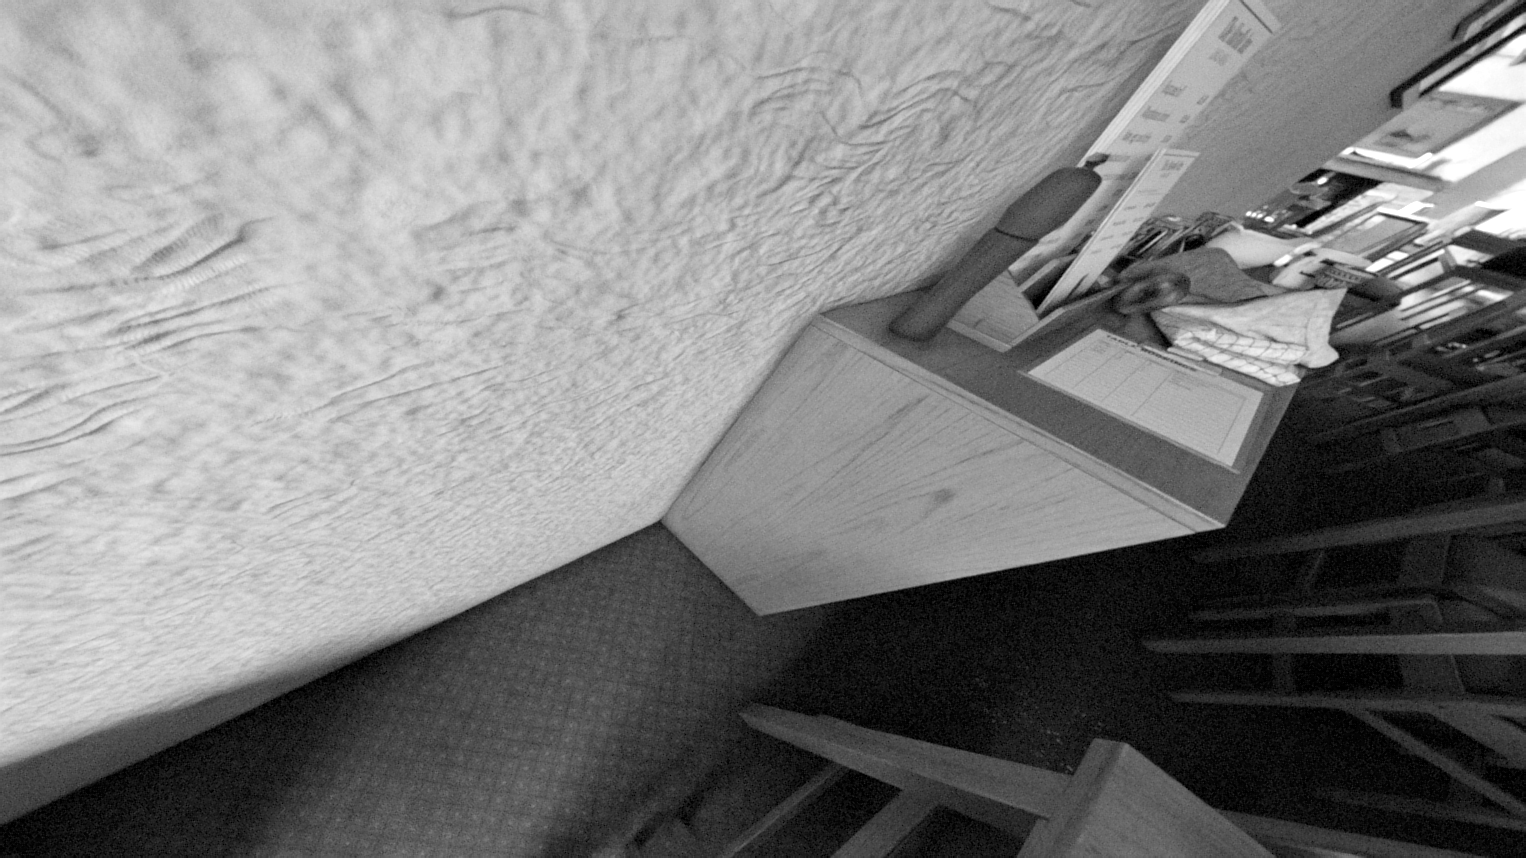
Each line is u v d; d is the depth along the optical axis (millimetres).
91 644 346
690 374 464
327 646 682
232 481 266
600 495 704
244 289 173
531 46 151
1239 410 449
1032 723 978
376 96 143
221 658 506
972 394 401
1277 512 1676
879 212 369
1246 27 325
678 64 181
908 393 448
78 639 331
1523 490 1603
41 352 158
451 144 165
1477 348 2077
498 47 147
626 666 941
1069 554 414
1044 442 377
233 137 134
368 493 355
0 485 195
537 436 412
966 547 498
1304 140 1053
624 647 969
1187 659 1154
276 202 154
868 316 491
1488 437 1607
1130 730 999
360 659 878
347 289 194
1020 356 474
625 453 583
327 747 773
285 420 243
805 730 666
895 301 535
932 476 480
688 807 786
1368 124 1349
